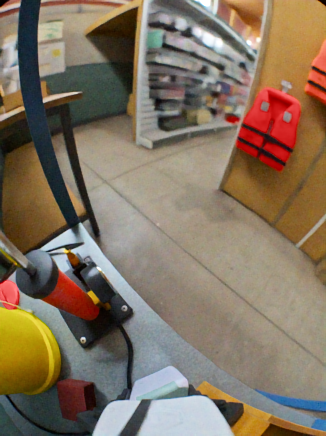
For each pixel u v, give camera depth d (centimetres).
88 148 188.3
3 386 5.1
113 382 18.5
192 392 11.8
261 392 39.8
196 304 80.3
